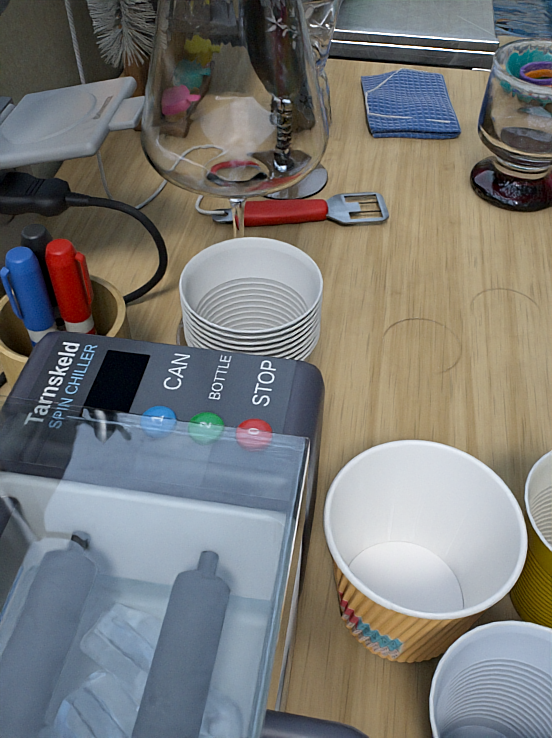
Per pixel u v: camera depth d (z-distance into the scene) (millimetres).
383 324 529
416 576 390
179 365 327
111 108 423
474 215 618
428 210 622
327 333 523
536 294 552
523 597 366
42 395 315
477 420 470
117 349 334
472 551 372
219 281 412
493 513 350
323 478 440
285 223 605
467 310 539
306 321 373
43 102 449
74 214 616
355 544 391
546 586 338
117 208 473
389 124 696
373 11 898
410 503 384
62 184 476
